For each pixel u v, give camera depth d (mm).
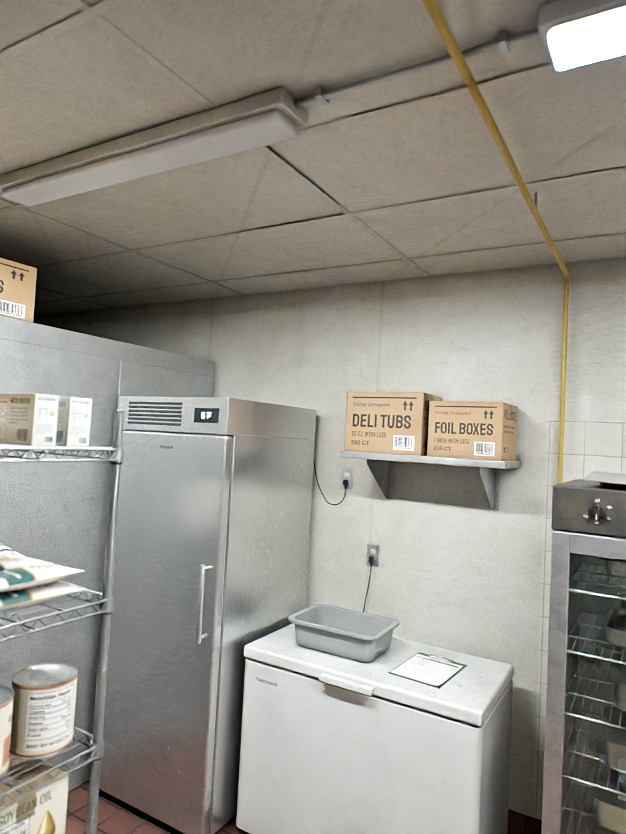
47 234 2744
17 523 2655
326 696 2482
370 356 3253
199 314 3921
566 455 2708
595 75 1378
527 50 1305
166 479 2799
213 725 2604
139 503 2880
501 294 2908
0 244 2937
